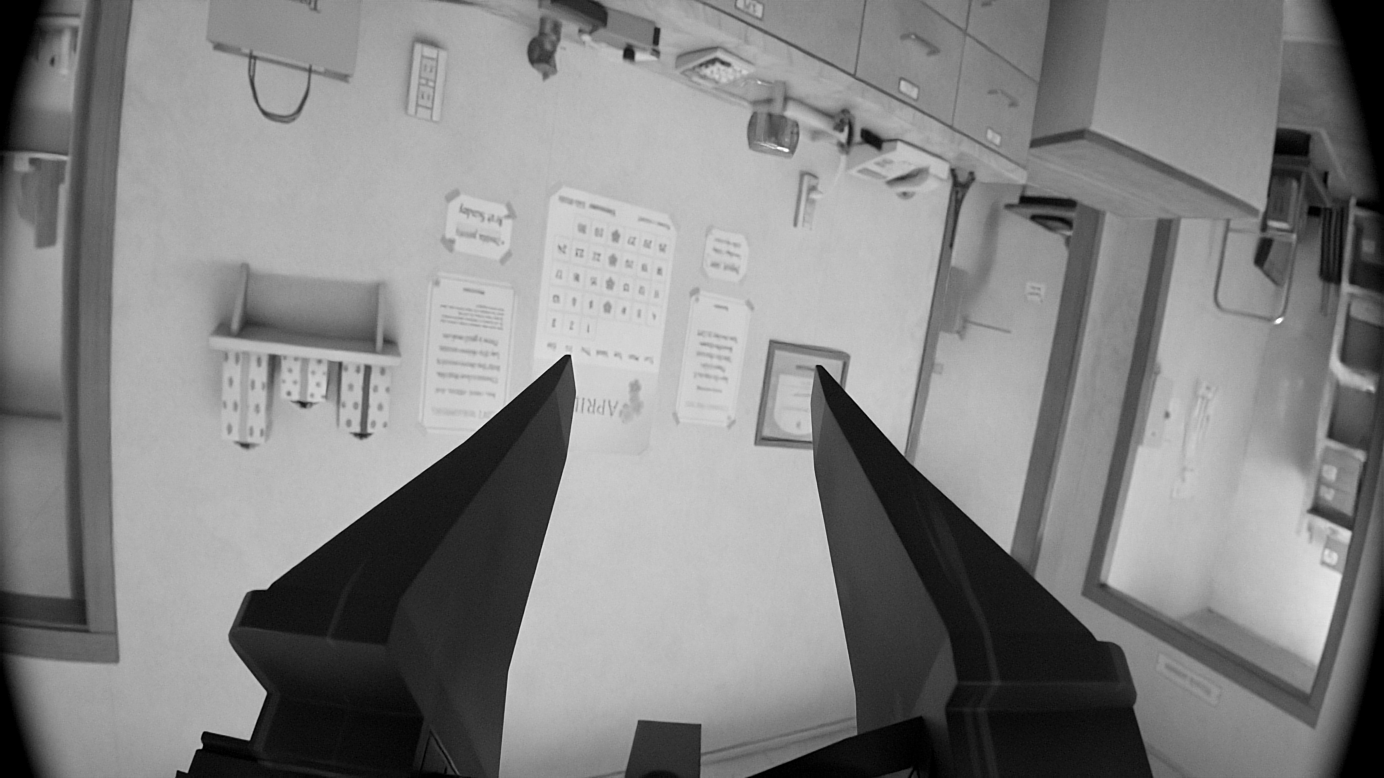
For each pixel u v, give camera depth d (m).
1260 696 2.204
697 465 1.867
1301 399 3.962
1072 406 2.842
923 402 2.291
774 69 1.338
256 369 1.187
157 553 1.228
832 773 0.102
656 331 1.718
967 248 4.536
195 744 1.323
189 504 1.247
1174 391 3.418
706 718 2.067
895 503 0.108
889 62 1.416
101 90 1.030
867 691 0.120
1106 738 0.081
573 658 1.779
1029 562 2.891
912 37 1.392
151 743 1.272
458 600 0.106
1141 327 2.746
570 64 1.481
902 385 2.236
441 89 1.334
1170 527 3.745
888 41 1.404
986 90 1.590
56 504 2.407
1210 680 2.393
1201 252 3.320
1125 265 2.831
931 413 4.749
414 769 0.092
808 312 1.967
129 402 1.158
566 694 1.789
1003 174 1.697
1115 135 1.625
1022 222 4.152
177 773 0.096
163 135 1.111
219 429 1.254
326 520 1.395
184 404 1.213
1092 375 2.889
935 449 4.699
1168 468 3.561
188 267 1.175
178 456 1.222
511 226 1.481
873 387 2.166
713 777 2.037
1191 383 3.534
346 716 0.095
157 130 1.104
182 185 1.144
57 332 3.082
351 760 0.091
